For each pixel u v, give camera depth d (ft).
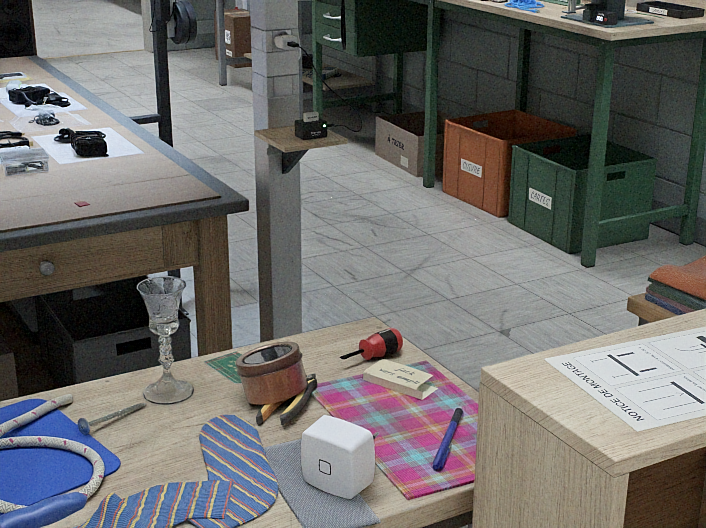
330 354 4.744
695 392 3.260
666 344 3.565
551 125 16.046
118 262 8.244
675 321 3.737
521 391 3.266
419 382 4.399
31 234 7.666
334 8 18.261
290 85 7.928
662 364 3.431
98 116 10.725
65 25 30.375
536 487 3.256
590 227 13.456
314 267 13.639
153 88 23.033
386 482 3.814
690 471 4.089
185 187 8.608
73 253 8.047
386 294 12.854
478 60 18.123
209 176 8.956
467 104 18.635
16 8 17.134
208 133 19.639
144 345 10.277
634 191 14.246
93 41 28.105
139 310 10.369
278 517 3.617
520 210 14.911
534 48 16.783
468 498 3.791
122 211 8.073
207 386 4.467
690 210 14.223
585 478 3.036
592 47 15.621
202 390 4.435
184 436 4.098
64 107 11.018
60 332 9.037
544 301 12.682
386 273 13.464
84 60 25.791
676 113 14.411
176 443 4.051
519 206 14.917
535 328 11.992
